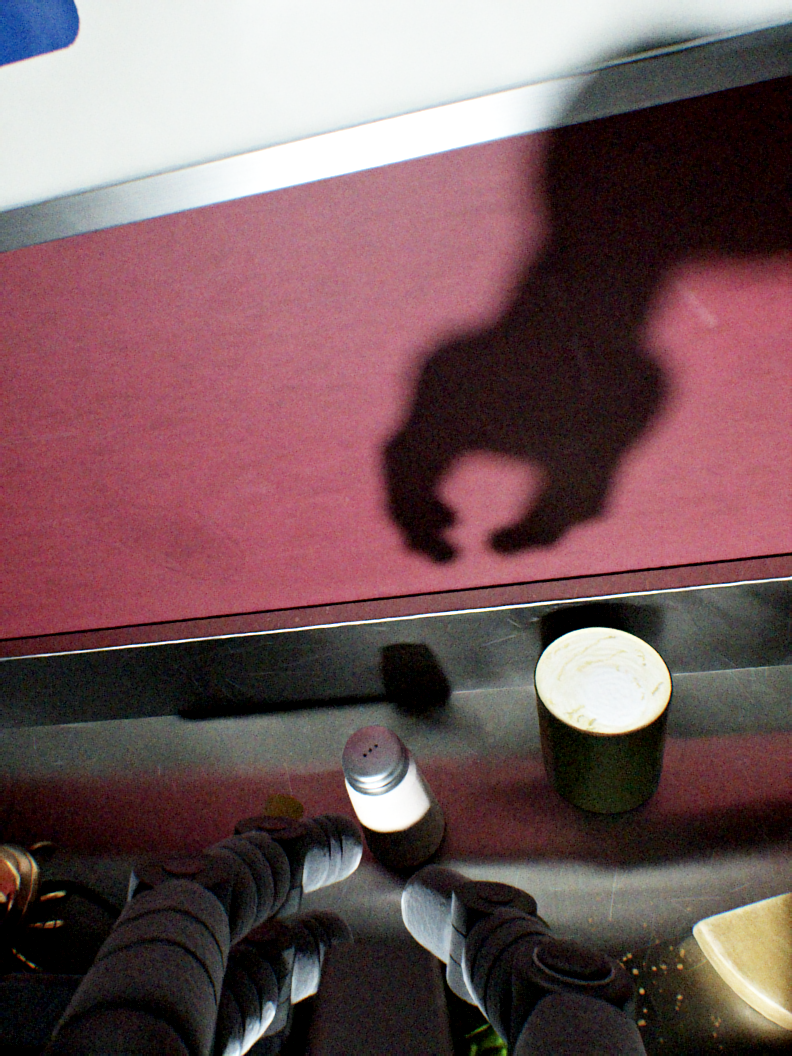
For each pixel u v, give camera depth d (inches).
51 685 21.89
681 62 9.89
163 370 14.66
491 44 10.05
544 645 19.25
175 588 19.69
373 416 15.24
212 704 22.24
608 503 16.70
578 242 12.40
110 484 17.01
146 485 16.98
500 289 13.07
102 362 14.59
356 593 19.47
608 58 10.10
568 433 15.31
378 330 13.78
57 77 10.59
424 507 17.06
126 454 16.32
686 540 17.44
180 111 10.84
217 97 10.68
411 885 8.21
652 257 12.52
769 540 17.31
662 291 12.96
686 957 14.84
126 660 20.71
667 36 9.89
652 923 15.45
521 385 14.51
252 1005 6.53
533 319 13.47
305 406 15.13
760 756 17.69
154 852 19.37
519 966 5.94
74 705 22.68
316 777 20.02
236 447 16.02
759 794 17.00
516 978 5.91
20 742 23.47
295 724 21.56
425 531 17.64
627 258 12.56
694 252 12.43
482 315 13.46
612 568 18.28
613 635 16.57
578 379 14.35
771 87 10.63
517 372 14.30
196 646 20.05
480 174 11.68
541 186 11.77
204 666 20.75
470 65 10.24
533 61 10.17
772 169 11.42
